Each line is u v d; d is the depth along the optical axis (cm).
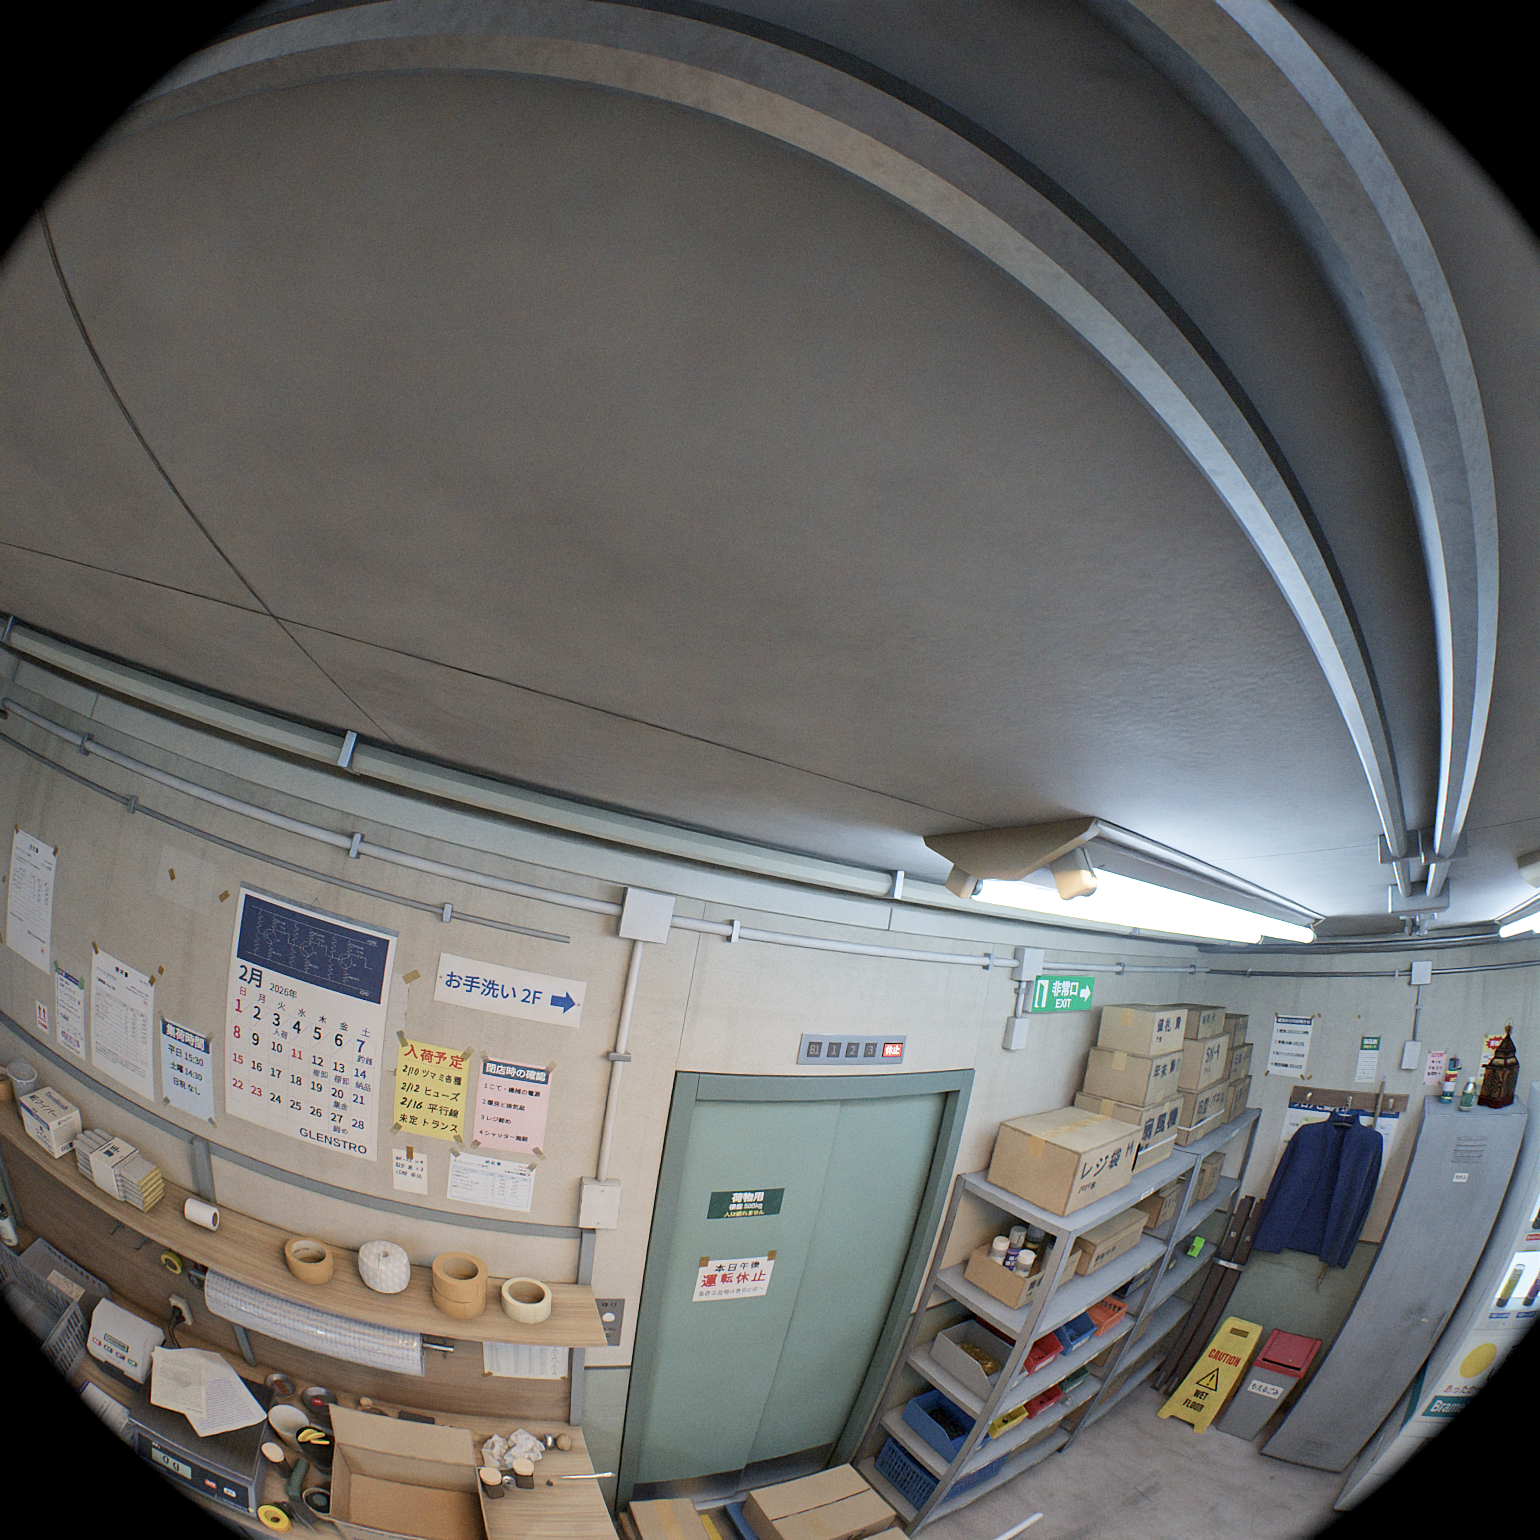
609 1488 61.2
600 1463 64.9
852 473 13.2
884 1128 129.7
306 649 32.6
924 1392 111.4
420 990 85.7
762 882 120.4
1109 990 172.7
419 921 88.1
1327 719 17.5
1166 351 5.7
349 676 37.9
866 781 43.1
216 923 67.6
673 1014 106.7
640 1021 103.5
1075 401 9.2
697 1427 83.3
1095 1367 108.2
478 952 92.2
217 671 43.2
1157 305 5.0
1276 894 66.3
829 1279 113.9
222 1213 47.5
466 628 26.4
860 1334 113.5
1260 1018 179.7
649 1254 91.3
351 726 59.4
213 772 71.5
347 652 32.2
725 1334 96.4
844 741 34.7
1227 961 206.7
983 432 10.9
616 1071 97.3
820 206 6.2
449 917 89.6
